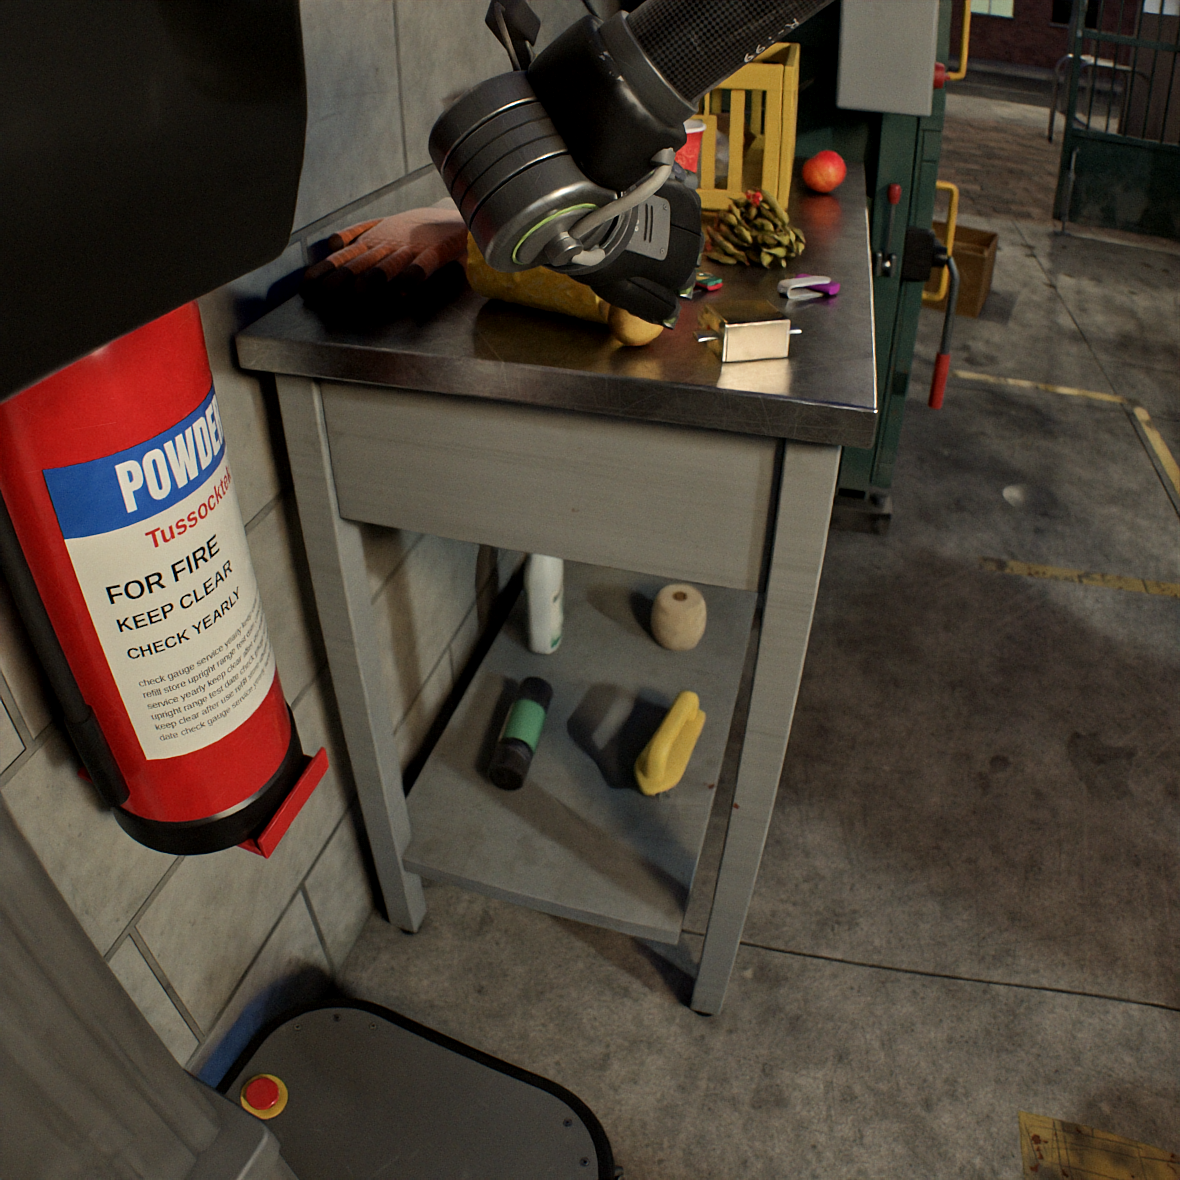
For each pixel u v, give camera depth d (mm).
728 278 782
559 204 347
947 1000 979
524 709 1182
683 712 1124
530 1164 658
